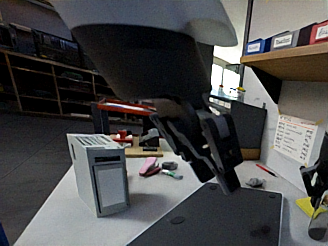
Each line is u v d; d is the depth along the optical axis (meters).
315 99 0.454
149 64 0.106
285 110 0.550
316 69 0.342
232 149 0.155
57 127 2.206
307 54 0.280
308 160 0.479
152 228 0.214
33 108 2.328
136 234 0.221
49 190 1.184
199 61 0.134
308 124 0.474
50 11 2.389
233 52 3.356
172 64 0.114
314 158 0.465
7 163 1.329
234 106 0.522
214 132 0.124
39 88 2.473
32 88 2.432
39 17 2.347
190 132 0.143
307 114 0.478
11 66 2.071
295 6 0.497
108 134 1.346
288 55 0.315
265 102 0.636
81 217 0.223
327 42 0.249
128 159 0.404
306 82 0.476
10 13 2.197
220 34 0.128
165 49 0.109
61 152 1.676
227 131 0.134
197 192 0.318
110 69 0.102
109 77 0.106
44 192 1.156
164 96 0.124
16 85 2.149
